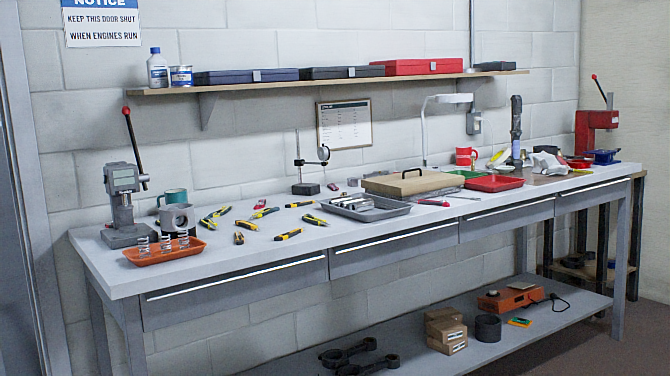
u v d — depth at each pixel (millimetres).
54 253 1885
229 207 2055
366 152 2567
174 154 2073
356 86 2489
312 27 2328
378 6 2500
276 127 2294
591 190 2446
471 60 2834
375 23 2502
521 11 3032
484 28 2890
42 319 1889
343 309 2609
